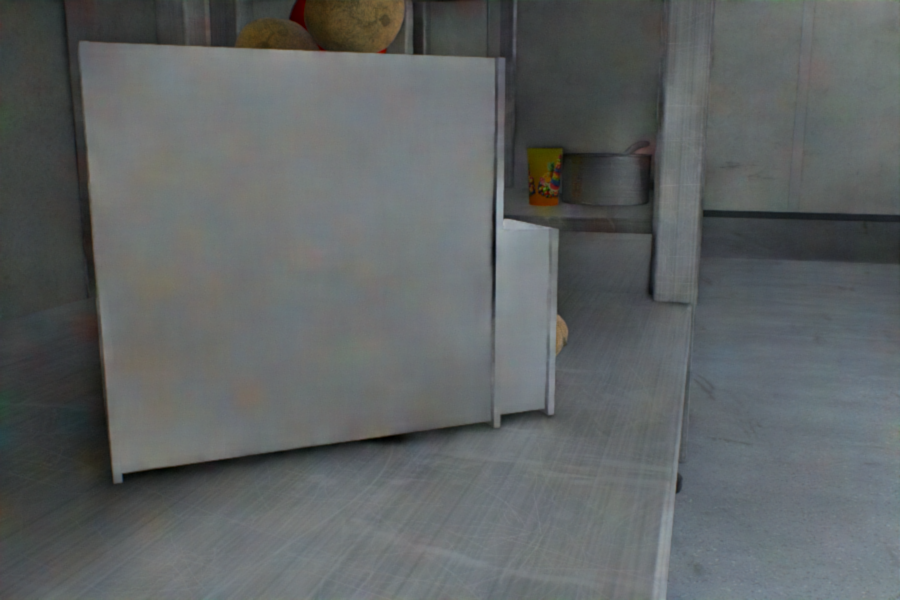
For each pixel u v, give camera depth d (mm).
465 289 465
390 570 326
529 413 508
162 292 403
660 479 412
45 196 904
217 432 425
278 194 416
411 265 450
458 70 441
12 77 853
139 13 1035
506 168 2522
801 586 706
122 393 404
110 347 395
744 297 1935
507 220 534
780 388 1250
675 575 723
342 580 319
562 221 1695
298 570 326
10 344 670
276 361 431
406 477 414
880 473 940
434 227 451
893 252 2416
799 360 1403
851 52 2357
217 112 399
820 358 1416
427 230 450
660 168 823
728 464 964
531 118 2629
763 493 887
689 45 795
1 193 848
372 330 448
